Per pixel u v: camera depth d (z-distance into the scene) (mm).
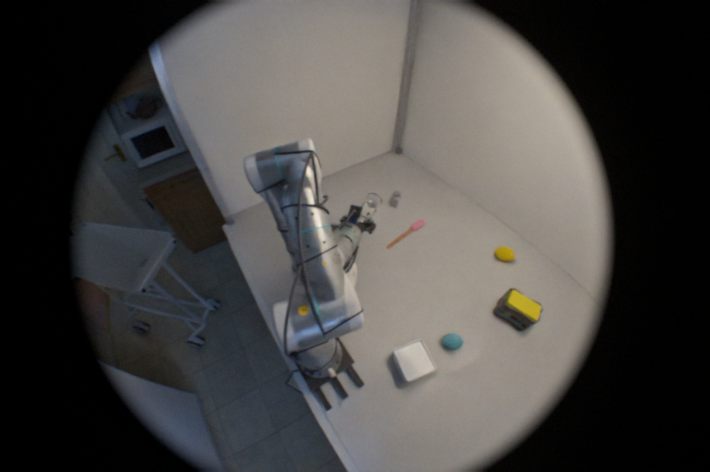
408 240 1216
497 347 868
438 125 1365
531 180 1051
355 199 1422
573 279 1041
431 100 1321
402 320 954
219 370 1530
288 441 1276
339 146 1469
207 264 2087
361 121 1433
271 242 1220
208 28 729
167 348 1609
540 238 1130
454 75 1128
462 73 1088
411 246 1191
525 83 869
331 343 634
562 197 955
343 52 1080
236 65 879
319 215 547
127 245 1078
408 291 1035
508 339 885
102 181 1592
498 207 1273
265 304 1008
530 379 781
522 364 819
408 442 688
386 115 1510
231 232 1270
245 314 1792
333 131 1370
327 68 1096
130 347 1593
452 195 1436
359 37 1066
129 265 1002
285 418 1357
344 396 767
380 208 1369
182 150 1586
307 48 982
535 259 1125
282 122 1162
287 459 1212
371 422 731
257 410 1381
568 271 1056
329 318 518
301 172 561
